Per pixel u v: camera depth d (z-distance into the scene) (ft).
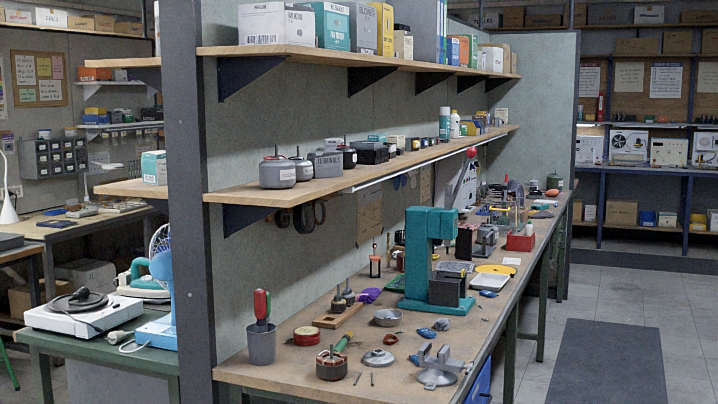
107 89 15.670
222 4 5.437
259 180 5.599
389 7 7.320
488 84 15.545
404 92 10.014
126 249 16.659
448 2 23.721
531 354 12.805
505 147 16.038
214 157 5.483
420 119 10.875
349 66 7.807
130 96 16.431
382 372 5.545
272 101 6.320
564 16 21.483
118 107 16.062
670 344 13.194
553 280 16.136
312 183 5.907
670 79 21.295
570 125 15.369
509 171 16.100
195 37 5.116
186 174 5.355
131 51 16.346
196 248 5.443
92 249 15.232
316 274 7.496
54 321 6.383
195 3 5.082
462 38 10.572
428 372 5.368
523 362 12.431
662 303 15.757
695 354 12.664
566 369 12.066
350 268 8.439
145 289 7.370
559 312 15.213
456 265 8.869
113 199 15.303
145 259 7.446
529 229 10.632
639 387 11.272
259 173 5.581
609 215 21.536
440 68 8.811
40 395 6.683
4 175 13.129
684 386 11.290
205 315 5.527
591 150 21.680
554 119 15.485
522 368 12.161
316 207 7.385
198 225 5.395
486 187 14.647
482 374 6.185
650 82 21.545
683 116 21.342
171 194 5.448
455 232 7.042
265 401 6.560
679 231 20.636
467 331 6.477
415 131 10.659
